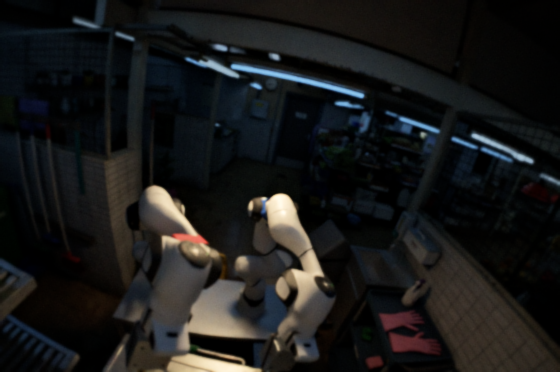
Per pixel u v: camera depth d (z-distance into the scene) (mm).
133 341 327
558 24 928
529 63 1154
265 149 6227
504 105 1230
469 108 1268
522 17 1062
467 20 1573
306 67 1697
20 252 1423
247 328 1025
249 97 5745
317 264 668
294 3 1187
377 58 1213
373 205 4044
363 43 1251
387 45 1243
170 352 291
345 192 4094
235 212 3479
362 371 977
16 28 1239
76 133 1100
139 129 1476
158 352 280
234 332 987
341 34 1241
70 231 1351
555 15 836
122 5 1012
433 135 4172
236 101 5794
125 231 1507
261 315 1120
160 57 3854
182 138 3634
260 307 1103
